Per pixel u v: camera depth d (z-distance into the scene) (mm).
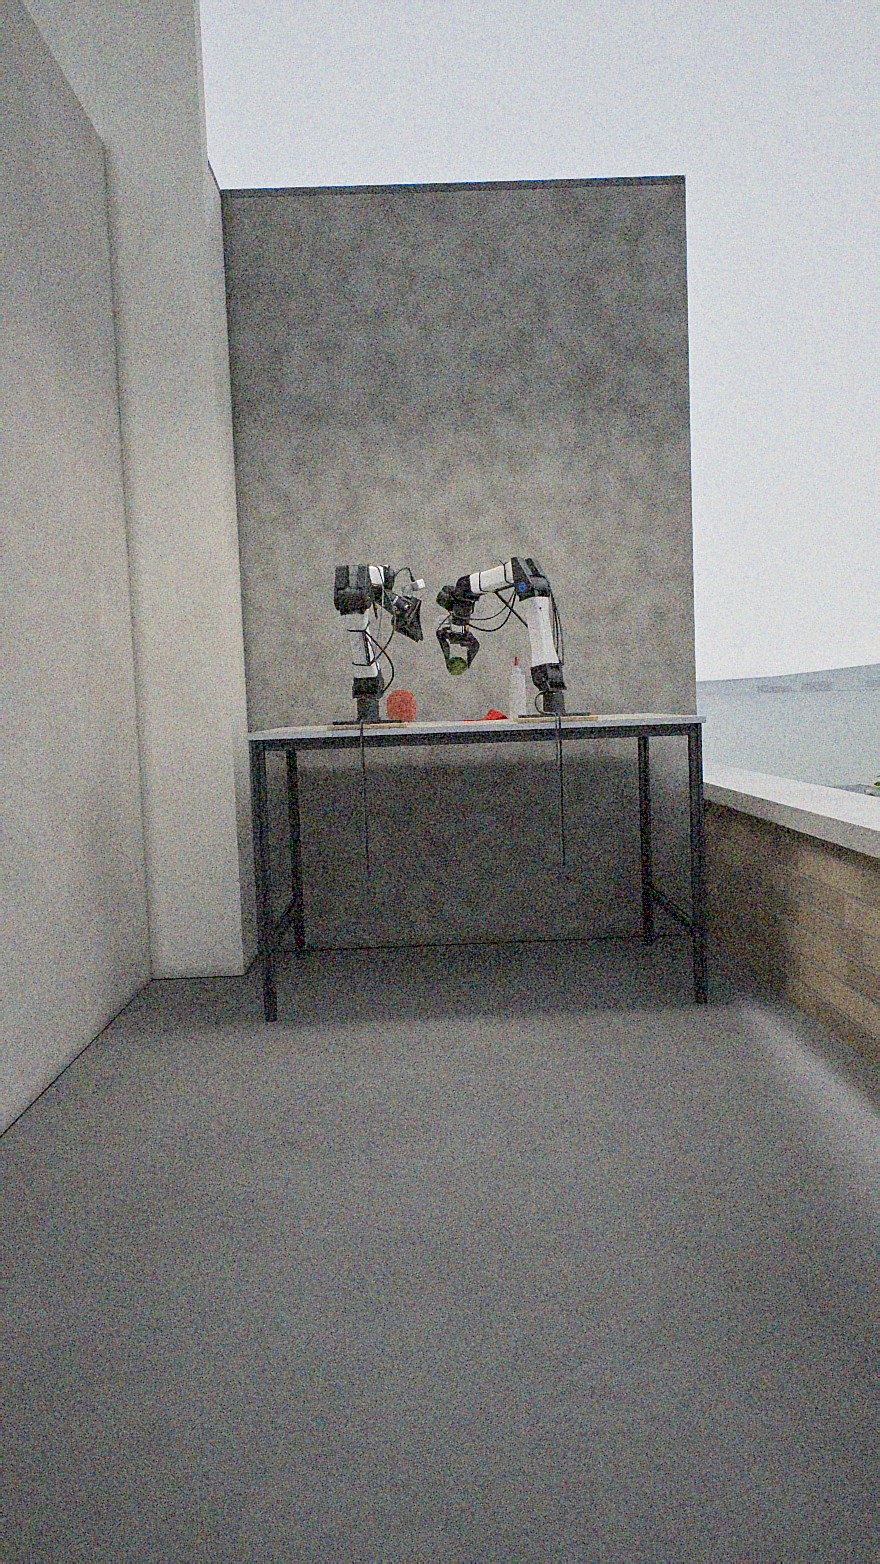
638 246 4011
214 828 3765
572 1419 1411
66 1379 1539
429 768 4116
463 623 3529
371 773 4114
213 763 3751
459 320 4015
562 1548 1201
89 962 3104
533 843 4142
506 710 4108
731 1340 1569
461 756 4116
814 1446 1347
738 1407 1424
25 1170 2248
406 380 4025
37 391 2862
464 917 4155
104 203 3588
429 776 4118
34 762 2727
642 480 4064
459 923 4156
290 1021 3233
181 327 3657
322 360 4015
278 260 3990
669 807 4143
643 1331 1599
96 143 3525
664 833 4149
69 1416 1458
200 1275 1804
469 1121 2414
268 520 4047
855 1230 1872
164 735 3742
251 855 4063
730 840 3811
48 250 3001
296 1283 1767
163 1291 1759
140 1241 1927
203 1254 1872
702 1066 2712
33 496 2798
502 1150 2253
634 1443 1363
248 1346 1599
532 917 4160
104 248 3564
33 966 2667
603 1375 1499
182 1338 1626
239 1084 2709
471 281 4007
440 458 4045
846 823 2676
